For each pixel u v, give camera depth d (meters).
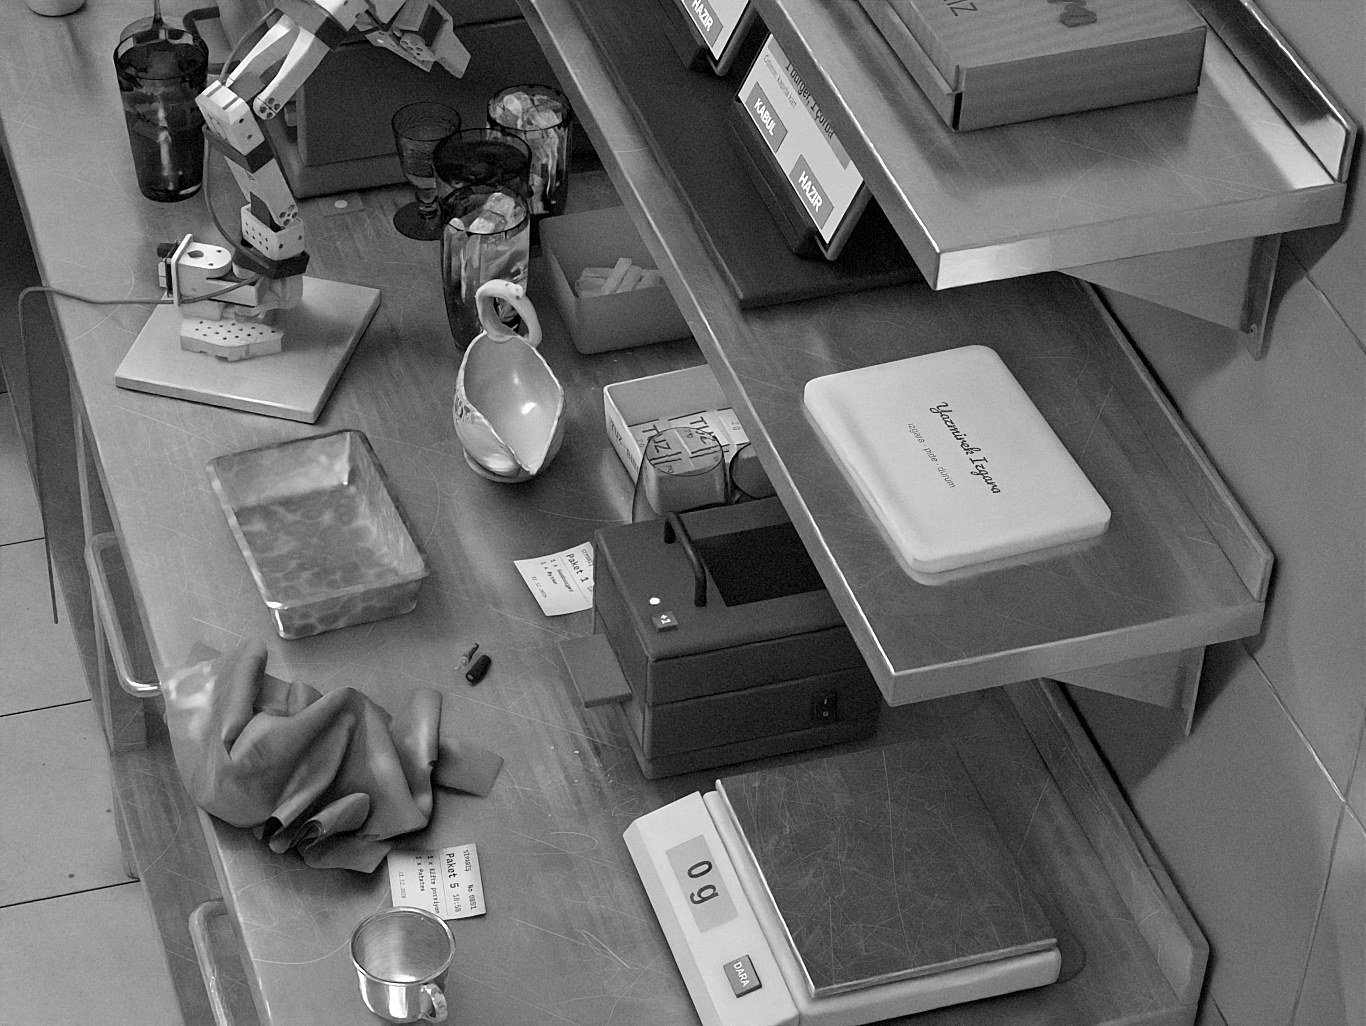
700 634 2.523
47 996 3.650
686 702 2.550
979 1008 2.426
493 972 2.462
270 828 2.548
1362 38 1.951
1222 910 2.383
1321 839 2.200
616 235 3.073
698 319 2.444
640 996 2.442
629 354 3.007
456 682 2.693
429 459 2.902
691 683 2.537
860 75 2.070
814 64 2.086
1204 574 2.217
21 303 3.116
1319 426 2.098
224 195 3.202
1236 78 2.062
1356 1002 2.189
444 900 2.515
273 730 2.516
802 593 2.555
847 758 2.541
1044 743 2.605
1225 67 2.071
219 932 3.445
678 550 2.595
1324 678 2.154
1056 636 2.174
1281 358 2.134
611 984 2.451
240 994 3.381
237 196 3.200
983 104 2.010
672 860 2.502
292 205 2.933
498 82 3.155
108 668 3.559
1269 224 1.983
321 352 2.992
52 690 4.011
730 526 2.615
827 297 2.450
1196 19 2.026
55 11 3.440
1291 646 2.195
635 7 2.715
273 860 2.550
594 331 2.986
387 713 2.662
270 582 2.785
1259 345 2.134
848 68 2.076
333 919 2.504
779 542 2.599
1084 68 2.012
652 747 2.571
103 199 3.201
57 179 3.227
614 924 2.495
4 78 3.361
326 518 2.845
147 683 2.860
